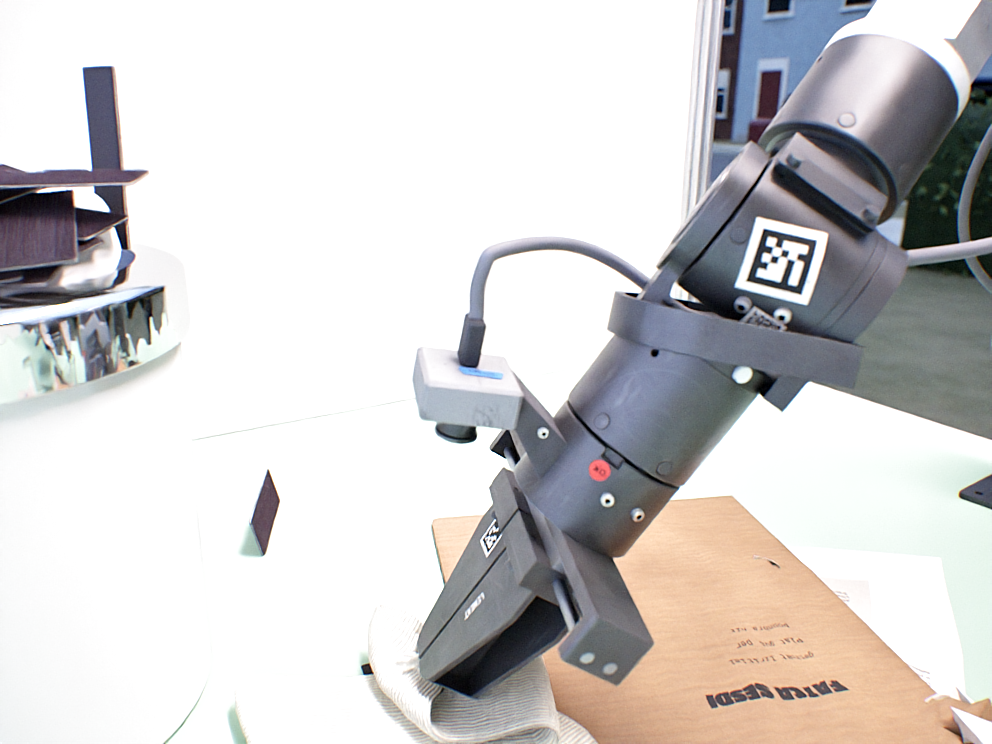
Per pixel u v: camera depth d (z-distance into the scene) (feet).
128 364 0.976
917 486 1.978
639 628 0.925
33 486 0.916
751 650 1.336
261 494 1.723
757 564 1.592
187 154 2.014
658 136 2.785
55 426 0.922
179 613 1.153
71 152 1.882
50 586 0.955
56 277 0.960
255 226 2.146
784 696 1.234
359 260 2.325
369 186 2.284
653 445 0.993
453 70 2.328
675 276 0.995
